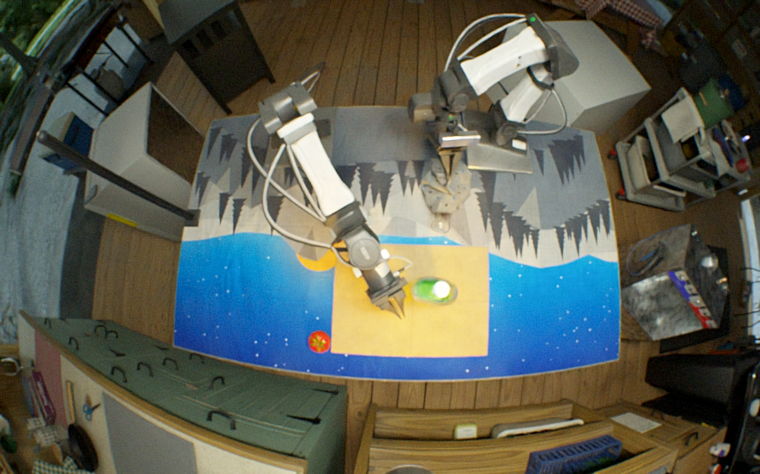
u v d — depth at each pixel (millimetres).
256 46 1457
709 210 1546
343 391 1226
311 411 931
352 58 1865
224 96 1624
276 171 820
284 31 1990
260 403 909
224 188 815
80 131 1344
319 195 494
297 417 851
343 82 1809
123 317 1472
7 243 1701
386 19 1976
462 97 527
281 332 717
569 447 798
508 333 702
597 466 678
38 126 204
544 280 730
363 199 792
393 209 784
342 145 833
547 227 763
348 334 710
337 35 1939
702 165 1035
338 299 730
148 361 964
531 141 827
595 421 961
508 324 708
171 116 1040
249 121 869
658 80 1894
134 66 1946
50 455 342
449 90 527
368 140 834
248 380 1141
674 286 837
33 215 1751
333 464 949
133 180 837
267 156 814
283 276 750
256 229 782
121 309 1487
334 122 833
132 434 499
